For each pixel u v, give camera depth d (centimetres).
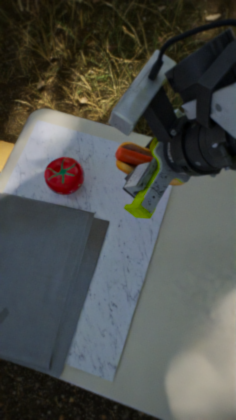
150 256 47.1
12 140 131.7
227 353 42.7
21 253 47.5
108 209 49.7
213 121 24.3
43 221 49.0
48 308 44.7
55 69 125.6
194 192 50.5
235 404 40.7
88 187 51.1
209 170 29.8
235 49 19.8
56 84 126.7
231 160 24.2
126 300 45.1
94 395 101.4
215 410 40.5
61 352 42.9
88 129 55.1
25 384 103.2
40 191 51.2
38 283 45.9
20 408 101.0
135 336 43.8
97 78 123.0
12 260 47.2
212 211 49.3
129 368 42.5
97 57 122.7
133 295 45.3
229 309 44.5
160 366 42.4
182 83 23.2
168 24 118.7
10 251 47.6
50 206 49.8
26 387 102.9
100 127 55.1
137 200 31.7
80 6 119.3
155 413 40.7
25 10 121.4
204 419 40.3
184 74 22.5
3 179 52.5
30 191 51.2
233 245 47.5
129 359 42.9
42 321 44.2
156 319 44.4
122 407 100.1
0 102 131.9
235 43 20.0
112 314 44.5
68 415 99.9
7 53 127.1
